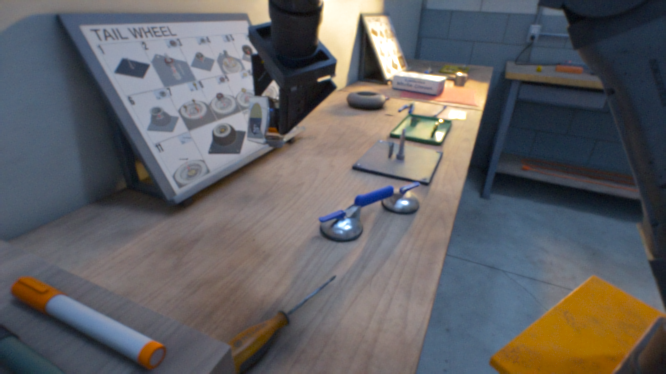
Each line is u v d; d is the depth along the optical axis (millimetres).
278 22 370
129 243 535
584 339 367
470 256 1941
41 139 541
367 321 423
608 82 241
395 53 1895
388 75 1714
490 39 2614
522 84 2170
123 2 610
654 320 394
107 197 653
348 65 1611
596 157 2653
